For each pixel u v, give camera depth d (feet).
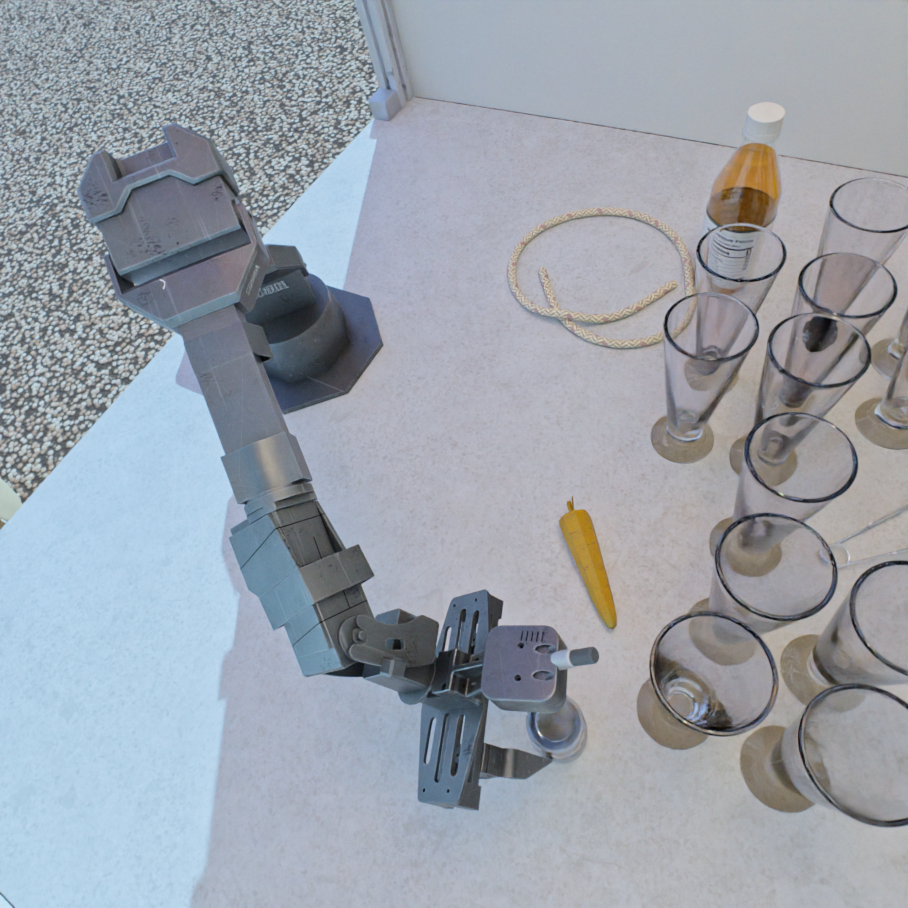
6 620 2.291
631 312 2.527
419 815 1.754
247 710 1.982
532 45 3.040
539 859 1.654
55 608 2.284
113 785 1.926
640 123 3.109
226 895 1.725
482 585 2.071
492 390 2.469
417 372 2.576
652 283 2.619
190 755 1.937
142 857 1.808
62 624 2.245
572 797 1.717
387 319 2.757
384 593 2.111
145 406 2.729
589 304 2.615
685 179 2.914
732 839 1.608
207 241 1.373
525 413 2.389
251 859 1.762
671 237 2.703
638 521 2.097
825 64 2.499
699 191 2.858
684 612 1.922
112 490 2.521
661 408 2.304
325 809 1.799
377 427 2.467
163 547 2.344
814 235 2.613
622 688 1.840
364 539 2.227
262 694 2.001
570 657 1.177
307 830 1.778
